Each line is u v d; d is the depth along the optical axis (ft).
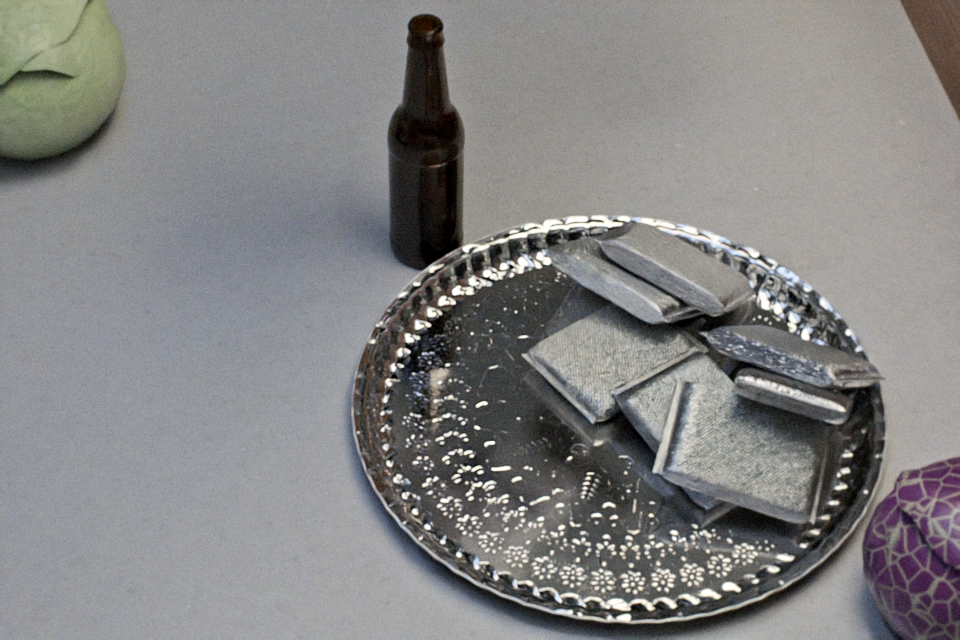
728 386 4.570
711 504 4.386
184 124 5.367
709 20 5.736
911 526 4.008
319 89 5.481
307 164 5.254
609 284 4.698
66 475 4.477
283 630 4.183
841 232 5.095
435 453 4.540
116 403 4.637
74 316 4.839
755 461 4.368
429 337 4.803
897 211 5.156
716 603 4.167
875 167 5.281
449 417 4.620
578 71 5.555
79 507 4.411
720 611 4.150
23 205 5.126
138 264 4.973
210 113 5.402
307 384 4.689
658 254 4.751
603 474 4.502
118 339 4.785
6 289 4.903
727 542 4.366
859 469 4.495
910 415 4.644
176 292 4.903
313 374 4.712
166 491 4.449
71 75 5.002
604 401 4.563
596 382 4.603
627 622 4.129
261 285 4.925
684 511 4.427
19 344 4.769
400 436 4.575
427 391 4.677
